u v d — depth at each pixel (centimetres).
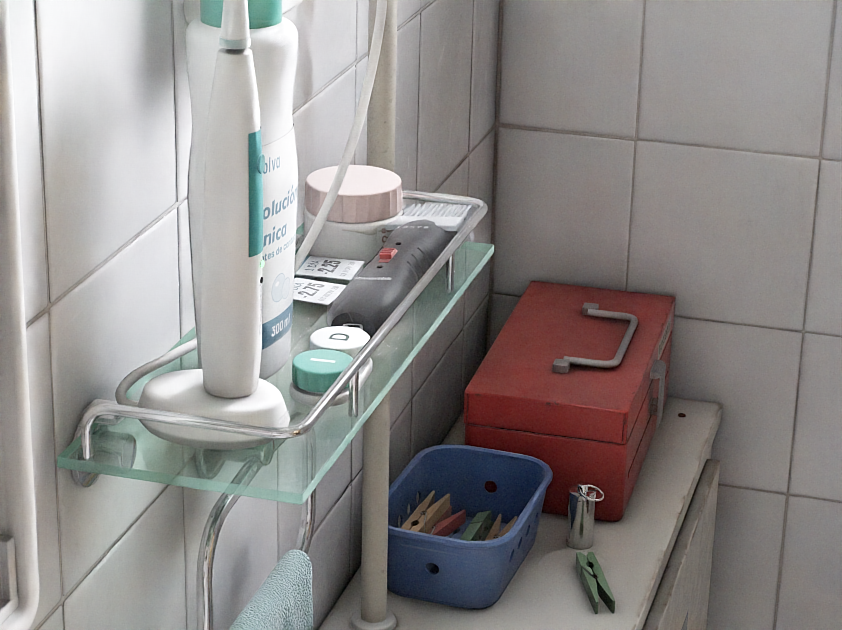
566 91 174.1
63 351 97.4
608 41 171.6
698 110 171.5
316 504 139.8
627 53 171.5
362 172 122.5
